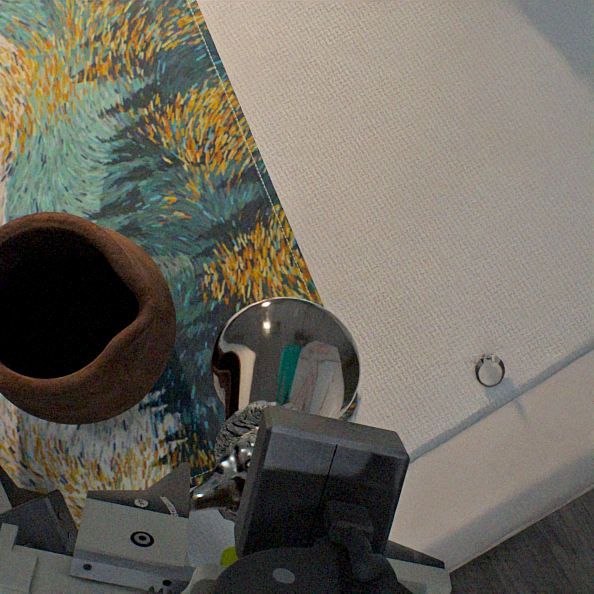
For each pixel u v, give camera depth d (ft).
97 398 2.541
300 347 1.914
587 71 3.071
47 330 2.938
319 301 2.988
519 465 2.952
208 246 3.000
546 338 2.988
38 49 3.055
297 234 3.011
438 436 2.957
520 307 2.997
